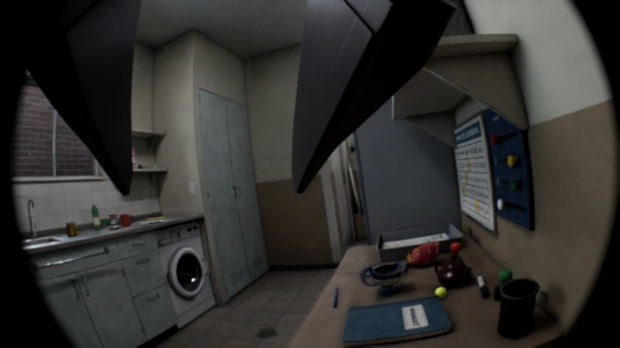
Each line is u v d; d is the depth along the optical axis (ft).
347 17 0.234
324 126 0.278
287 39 10.260
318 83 0.296
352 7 0.231
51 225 4.010
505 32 1.409
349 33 0.231
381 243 3.927
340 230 10.773
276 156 10.961
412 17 0.186
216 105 9.120
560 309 0.925
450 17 0.189
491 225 2.339
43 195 3.911
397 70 0.229
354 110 0.260
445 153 3.956
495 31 1.564
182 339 5.213
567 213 1.008
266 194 11.065
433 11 0.182
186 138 7.875
